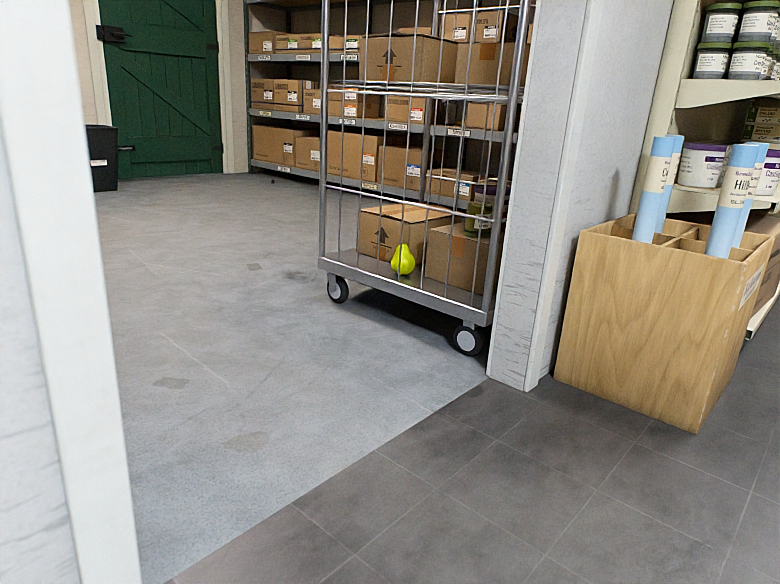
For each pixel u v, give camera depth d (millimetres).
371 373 1448
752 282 1274
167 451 1092
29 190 440
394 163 3692
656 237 1403
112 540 586
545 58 1178
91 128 3430
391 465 1089
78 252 481
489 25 3025
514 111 1293
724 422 1316
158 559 842
